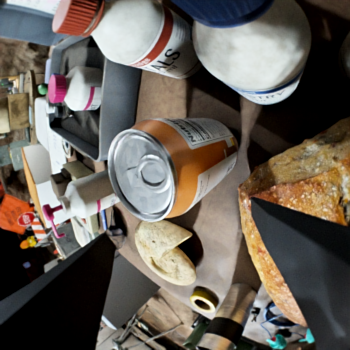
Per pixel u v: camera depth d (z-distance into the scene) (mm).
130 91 203
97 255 57
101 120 186
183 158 81
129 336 2804
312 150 87
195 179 86
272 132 142
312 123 117
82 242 2017
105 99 178
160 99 202
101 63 194
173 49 112
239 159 169
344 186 60
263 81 61
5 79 957
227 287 230
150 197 94
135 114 230
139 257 354
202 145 93
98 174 271
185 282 232
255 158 159
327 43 82
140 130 81
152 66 125
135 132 89
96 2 57
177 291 314
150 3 75
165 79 189
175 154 80
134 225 320
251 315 218
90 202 236
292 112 125
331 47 81
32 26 173
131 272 1097
